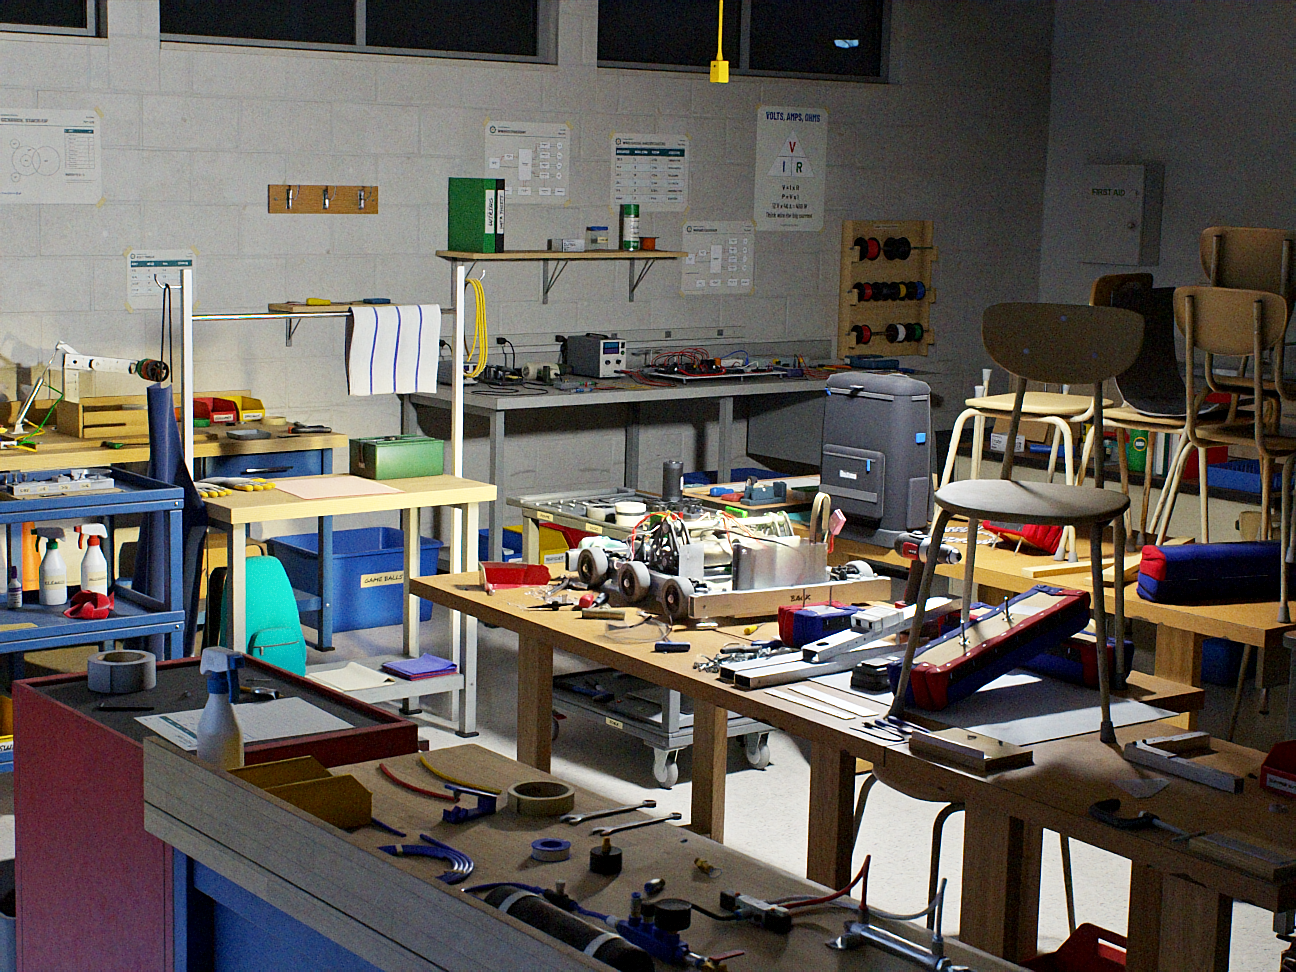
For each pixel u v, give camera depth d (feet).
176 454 20.358
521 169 29.414
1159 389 19.449
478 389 27.683
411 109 28.245
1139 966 13.778
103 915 10.985
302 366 27.764
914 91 33.776
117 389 26.243
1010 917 12.664
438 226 28.739
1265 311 16.870
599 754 21.651
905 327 33.810
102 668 11.618
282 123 27.125
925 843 19.064
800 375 30.386
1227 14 32.821
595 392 27.676
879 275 33.750
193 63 26.282
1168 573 17.563
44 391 25.677
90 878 11.083
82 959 11.242
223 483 21.154
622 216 30.598
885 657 15.272
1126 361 14.456
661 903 7.907
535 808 9.764
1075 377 14.608
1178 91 33.637
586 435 30.728
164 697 11.572
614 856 8.813
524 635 16.535
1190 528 24.462
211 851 9.354
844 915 8.404
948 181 34.505
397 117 28.132
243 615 20.379
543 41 29.701
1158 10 33.827
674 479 21.455
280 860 8.854
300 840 8.705
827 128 32.763
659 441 31.567
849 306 33.202
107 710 11.277
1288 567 17.030
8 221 25.131
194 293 26.691
